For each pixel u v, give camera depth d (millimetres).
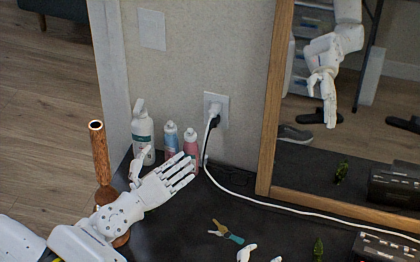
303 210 1939
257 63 1786
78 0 3485
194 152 1948
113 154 2187
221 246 1852
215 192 1978
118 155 2184
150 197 1714
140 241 1860
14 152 3213
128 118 2044
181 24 1773
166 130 1927
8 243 1262
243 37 1743
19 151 3218
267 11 1672
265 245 1857
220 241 1863
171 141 1956
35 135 3288
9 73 3578
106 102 2036
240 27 1726
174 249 1844
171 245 1852
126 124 2064
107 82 1979
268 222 1909
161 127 2053
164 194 1732
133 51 1883
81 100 3455
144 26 1807
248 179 1977
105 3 1780
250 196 1970
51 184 3088
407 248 1777
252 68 1802
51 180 3103
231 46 1773
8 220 1310
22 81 3539
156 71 1907
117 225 1623
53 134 3294
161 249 1843
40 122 3346
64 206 3006
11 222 1305
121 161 2056
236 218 1916
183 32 1788
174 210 1932
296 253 1841
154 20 1782
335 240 1872
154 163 2049
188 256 1829
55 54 3686
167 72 1898
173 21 1774
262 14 1681
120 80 1948
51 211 2987
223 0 1687
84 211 2989
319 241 1801
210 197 1965
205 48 1802
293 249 1850
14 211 2985
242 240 1861
